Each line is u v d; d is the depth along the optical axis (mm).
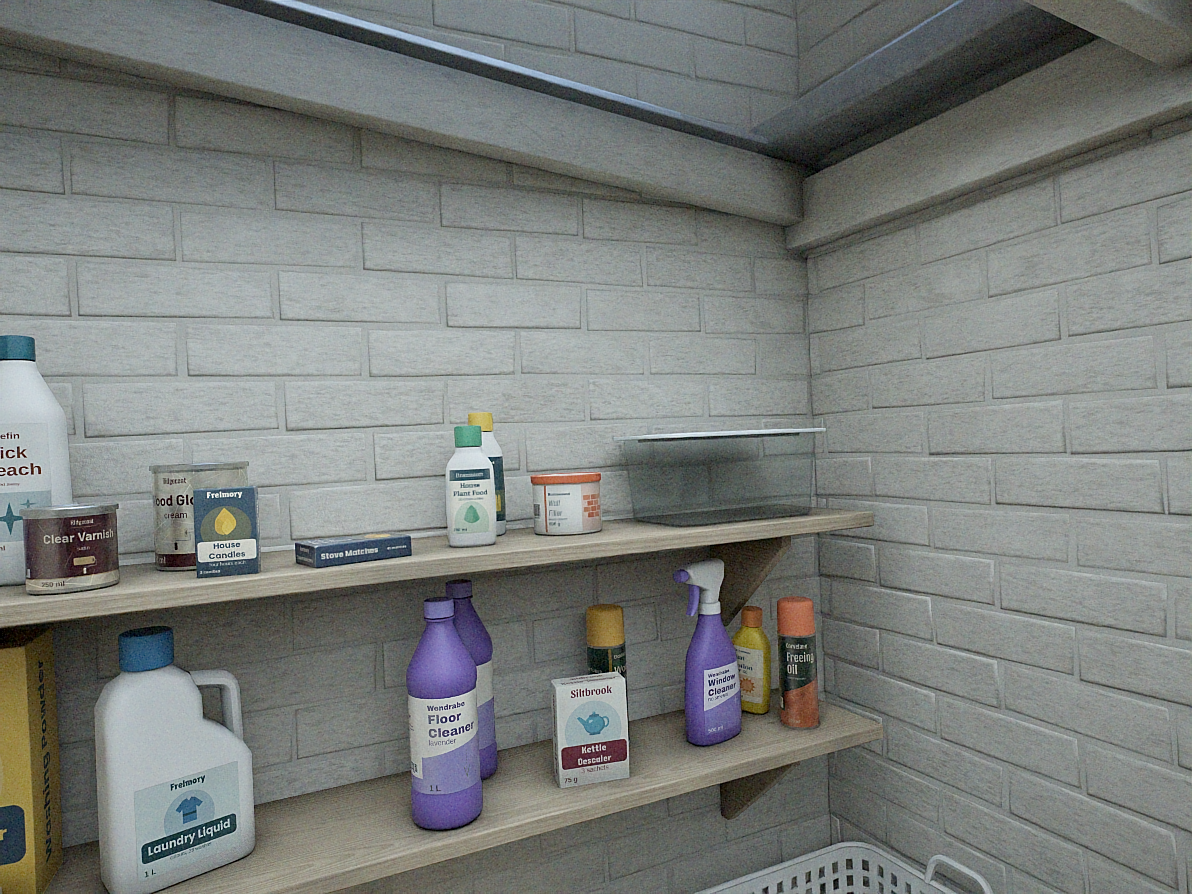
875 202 1201
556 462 1192
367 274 1076
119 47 902
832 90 1170
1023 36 964
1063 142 935
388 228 1086
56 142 918
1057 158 971
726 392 1333
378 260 1079
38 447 816
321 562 842
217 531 811
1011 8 908
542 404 1186
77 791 918
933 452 1178
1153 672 910
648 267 1271
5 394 811
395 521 1084
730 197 1279
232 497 816
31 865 789
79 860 875
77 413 925
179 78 947
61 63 924
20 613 711
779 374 1387
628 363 1252
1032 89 967
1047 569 1024
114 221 942
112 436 940
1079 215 967
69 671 916
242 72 959
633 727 1206
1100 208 944
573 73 1218
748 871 1338
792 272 1402
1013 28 944
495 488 1066
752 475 1355
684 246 1305
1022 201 1035
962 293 1124
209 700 979
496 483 1067
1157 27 753
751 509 1295
